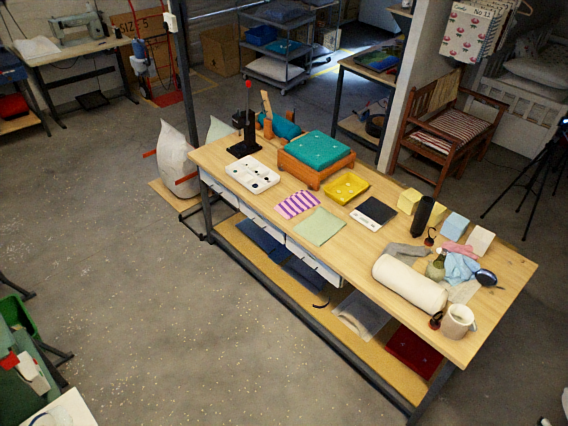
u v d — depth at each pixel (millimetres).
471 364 2551
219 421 2240
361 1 6875
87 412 1446
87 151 4050
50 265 2979
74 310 2714
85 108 4438
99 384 2362
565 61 4713
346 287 2731
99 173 3801
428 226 2198
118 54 4489
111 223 3326
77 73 4665
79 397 1482
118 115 4585
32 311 2696
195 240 3226
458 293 1875
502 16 3006
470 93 3926
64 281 2883
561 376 2521
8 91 4272
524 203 3742
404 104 3489
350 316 2460
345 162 2441
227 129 3357
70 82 4454
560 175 3781
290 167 2450
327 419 2271
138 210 3453
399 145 3714
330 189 2381
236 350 2551
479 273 1953
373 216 2200
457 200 3733
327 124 4639
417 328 1730
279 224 2164
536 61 4102
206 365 2471
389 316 2571
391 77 3588
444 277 1916
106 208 3455
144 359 2483
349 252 2034
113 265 3007
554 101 3808
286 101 5004
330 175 2497
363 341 2440
